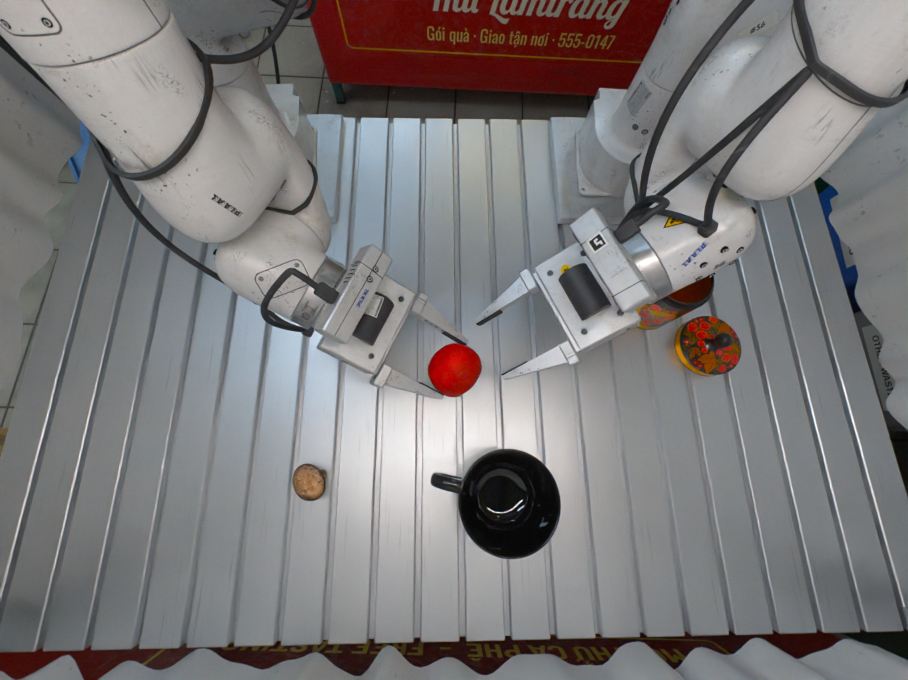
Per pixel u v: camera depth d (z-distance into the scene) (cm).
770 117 23.0
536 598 48.7
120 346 55.8
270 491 51.2
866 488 53.8
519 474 51.2
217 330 56.7
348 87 168.6
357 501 51.1
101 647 46.2
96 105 20.7
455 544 50.1
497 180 64.7
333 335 31.7
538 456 53.3
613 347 57.6
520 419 54.5
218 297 58.1
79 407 53.4
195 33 39.2
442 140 66.5
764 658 45.0
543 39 135.6
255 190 28.8
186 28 38.5
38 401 53.5
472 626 47.7
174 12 37.2
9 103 54.4
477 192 64.0
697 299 51.5
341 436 53.2
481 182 64.5
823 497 52.7
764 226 64.0
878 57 20.5
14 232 54.1
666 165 33.9
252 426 53.3
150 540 49.4
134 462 51.7
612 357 57.4
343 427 53.6
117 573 48.3
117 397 53.9
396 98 167.7
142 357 55.5
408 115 165.5
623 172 56.9
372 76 151.8
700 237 32.2
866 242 60.6
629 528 52.2
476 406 54.8
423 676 44.6
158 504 50.8
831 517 52.1
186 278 58.8
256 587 48.2
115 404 53.6
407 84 154.7
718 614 48.7
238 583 49.4
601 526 51.1
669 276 34.0
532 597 48.7
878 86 21.6
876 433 55.2
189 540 49.4
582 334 37.4
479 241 61.6
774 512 52.0
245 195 28.2
